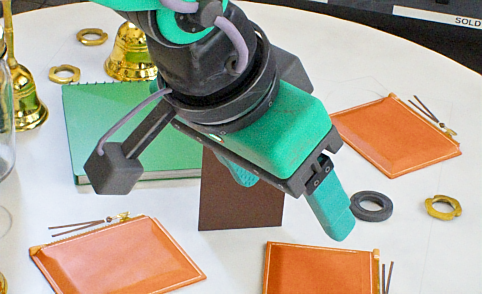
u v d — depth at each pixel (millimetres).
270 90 676
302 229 971
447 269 941
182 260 919
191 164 1017
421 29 2367
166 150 1032
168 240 941
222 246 945
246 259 934
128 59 1139
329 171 713
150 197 993
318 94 1150
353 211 989
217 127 675
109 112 1076
